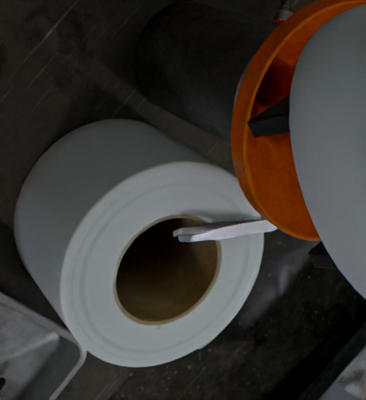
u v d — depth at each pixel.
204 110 0.421
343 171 0.123
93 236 0.432
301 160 0.134
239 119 0.340
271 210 0.396
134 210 0.434
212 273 0.495
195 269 0.512
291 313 1.976
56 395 0.578
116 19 0.464
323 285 1.975
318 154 0.128
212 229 0.468
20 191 0.503
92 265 0.443
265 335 1.976
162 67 0.451
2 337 0.562
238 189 0.462
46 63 0.461
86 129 0.491
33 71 0.460
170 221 0.538
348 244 0.134
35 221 0.475
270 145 0.421
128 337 0.488
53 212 0.454
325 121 0.123
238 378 2.022
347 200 0.126
